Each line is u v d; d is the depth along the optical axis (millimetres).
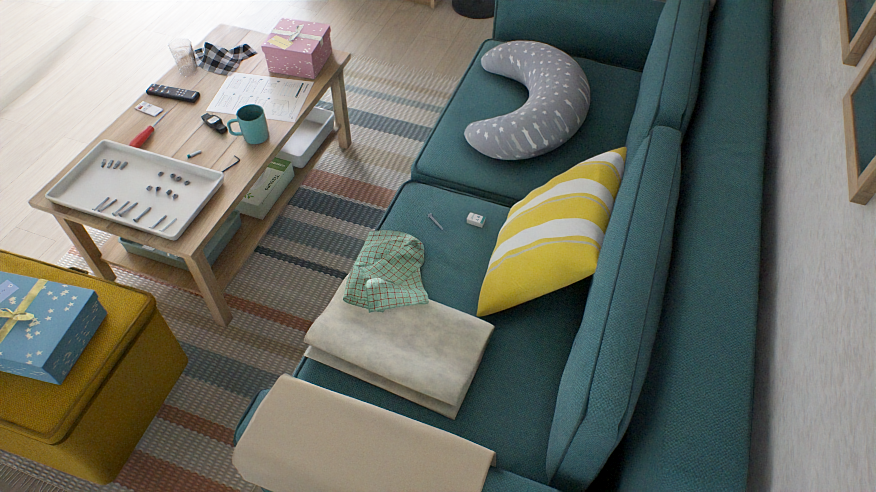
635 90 2058
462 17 3124
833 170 1036
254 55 2193
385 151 2491
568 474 1105
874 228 832
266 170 2141
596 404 951
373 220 2260
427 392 1312
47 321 1411
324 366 1415
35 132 2552
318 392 1190
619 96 2036
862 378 749
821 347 885
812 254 1019
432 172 1830
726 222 1211
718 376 1003
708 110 1450
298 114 1993
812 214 1072
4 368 1409
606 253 1182
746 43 1598
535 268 1345
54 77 2785
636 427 1114
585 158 1842
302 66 2079
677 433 943
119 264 1970
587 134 1912
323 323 1407
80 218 1707
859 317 801
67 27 3037
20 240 2193
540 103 1799
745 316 1076
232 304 2026
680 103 1407
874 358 736
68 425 1388
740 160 1322
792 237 1137
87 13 3117
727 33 1629
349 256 2154
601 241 1279
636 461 1039
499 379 1391
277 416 1161
